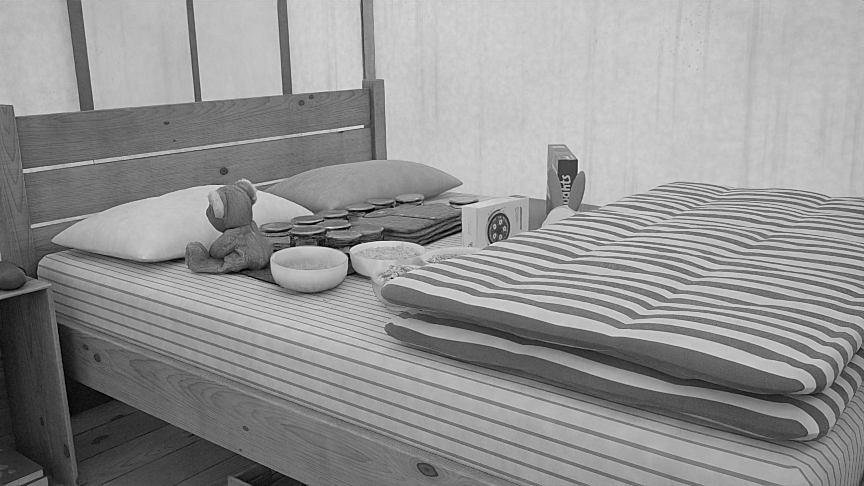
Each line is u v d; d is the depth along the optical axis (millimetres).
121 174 2227
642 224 1713
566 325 1133
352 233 1928
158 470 2044
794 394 1015
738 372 981
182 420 1676
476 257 1462
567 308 1169
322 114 2782
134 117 2234
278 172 2664
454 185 2672
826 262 1411
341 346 1397
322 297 1647
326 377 1413
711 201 1977
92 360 1867
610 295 1219
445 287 1293
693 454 1019
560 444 1130
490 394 1205
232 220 1803
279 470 1500
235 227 1814
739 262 1410
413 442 1311
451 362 1301
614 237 1626
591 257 1447
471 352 1236
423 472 1265
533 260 1452
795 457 983
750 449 1004
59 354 1858
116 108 2199
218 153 2469
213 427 1609
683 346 1042
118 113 2196
